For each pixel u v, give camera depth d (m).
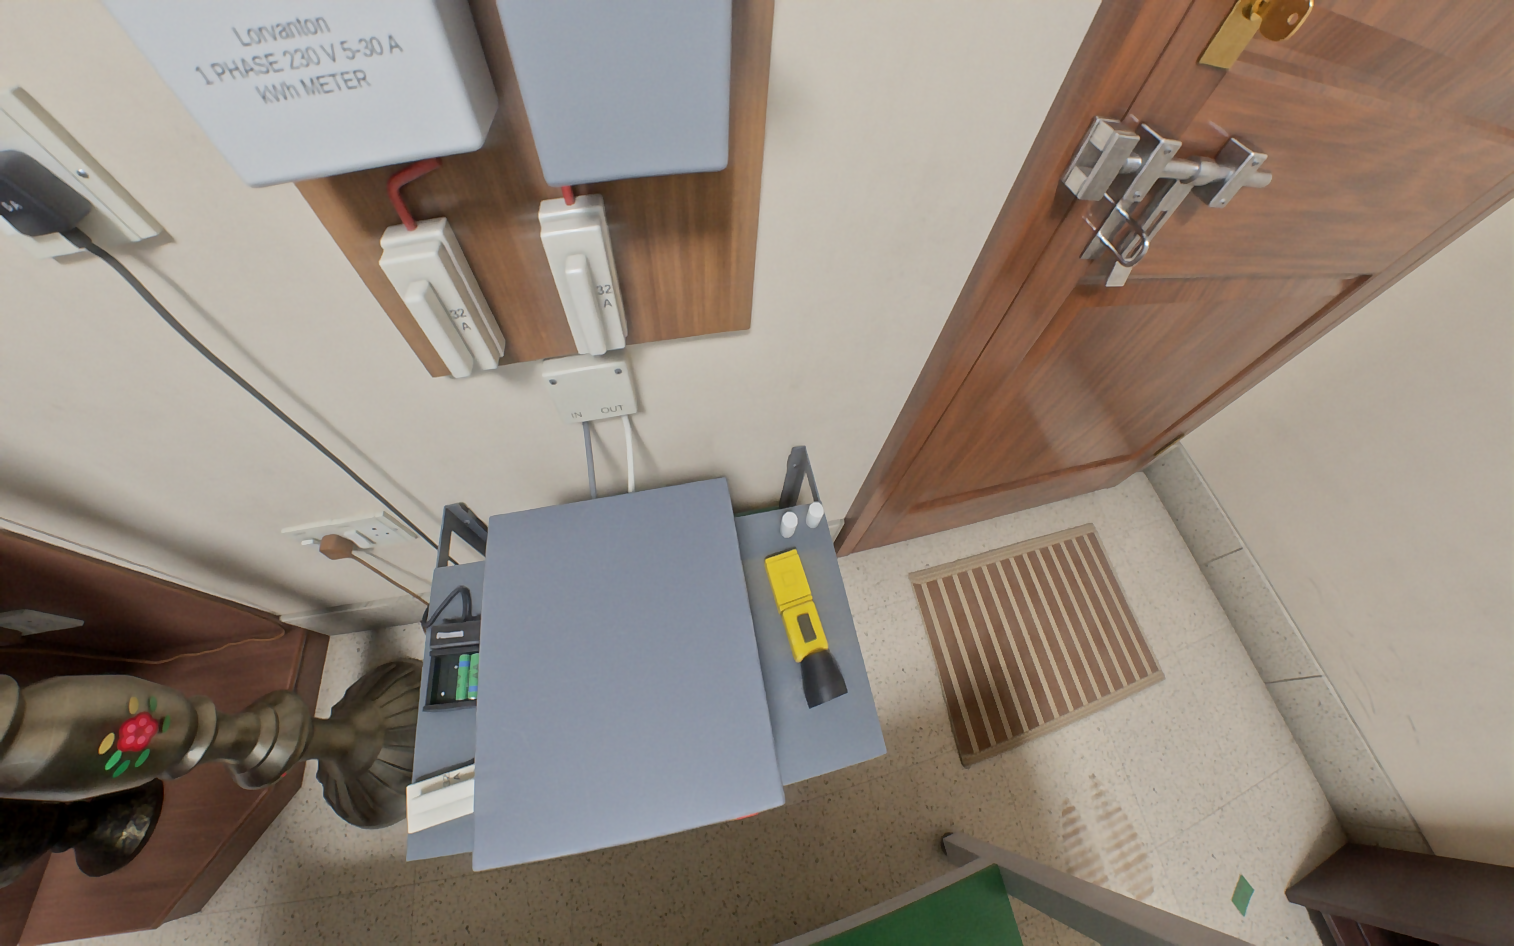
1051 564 1.131
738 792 0.344
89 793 0.337
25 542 0.402
